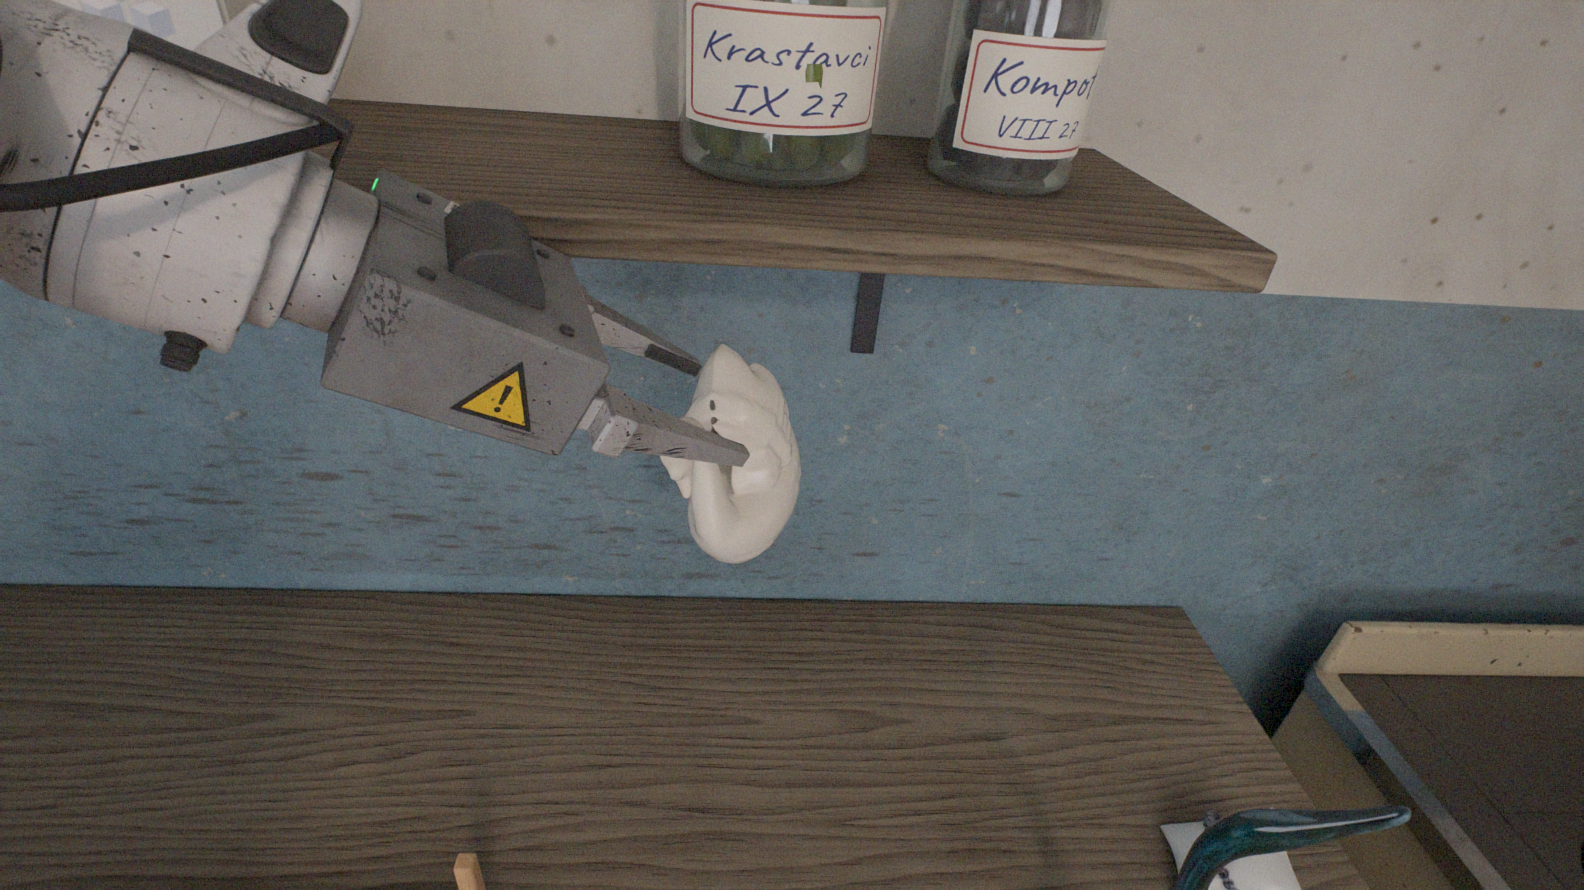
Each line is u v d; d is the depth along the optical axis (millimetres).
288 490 725
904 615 818
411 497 736
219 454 701
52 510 726
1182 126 582
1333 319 677
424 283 249
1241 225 626
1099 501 777
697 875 575
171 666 698
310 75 246
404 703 683
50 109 197
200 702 669
